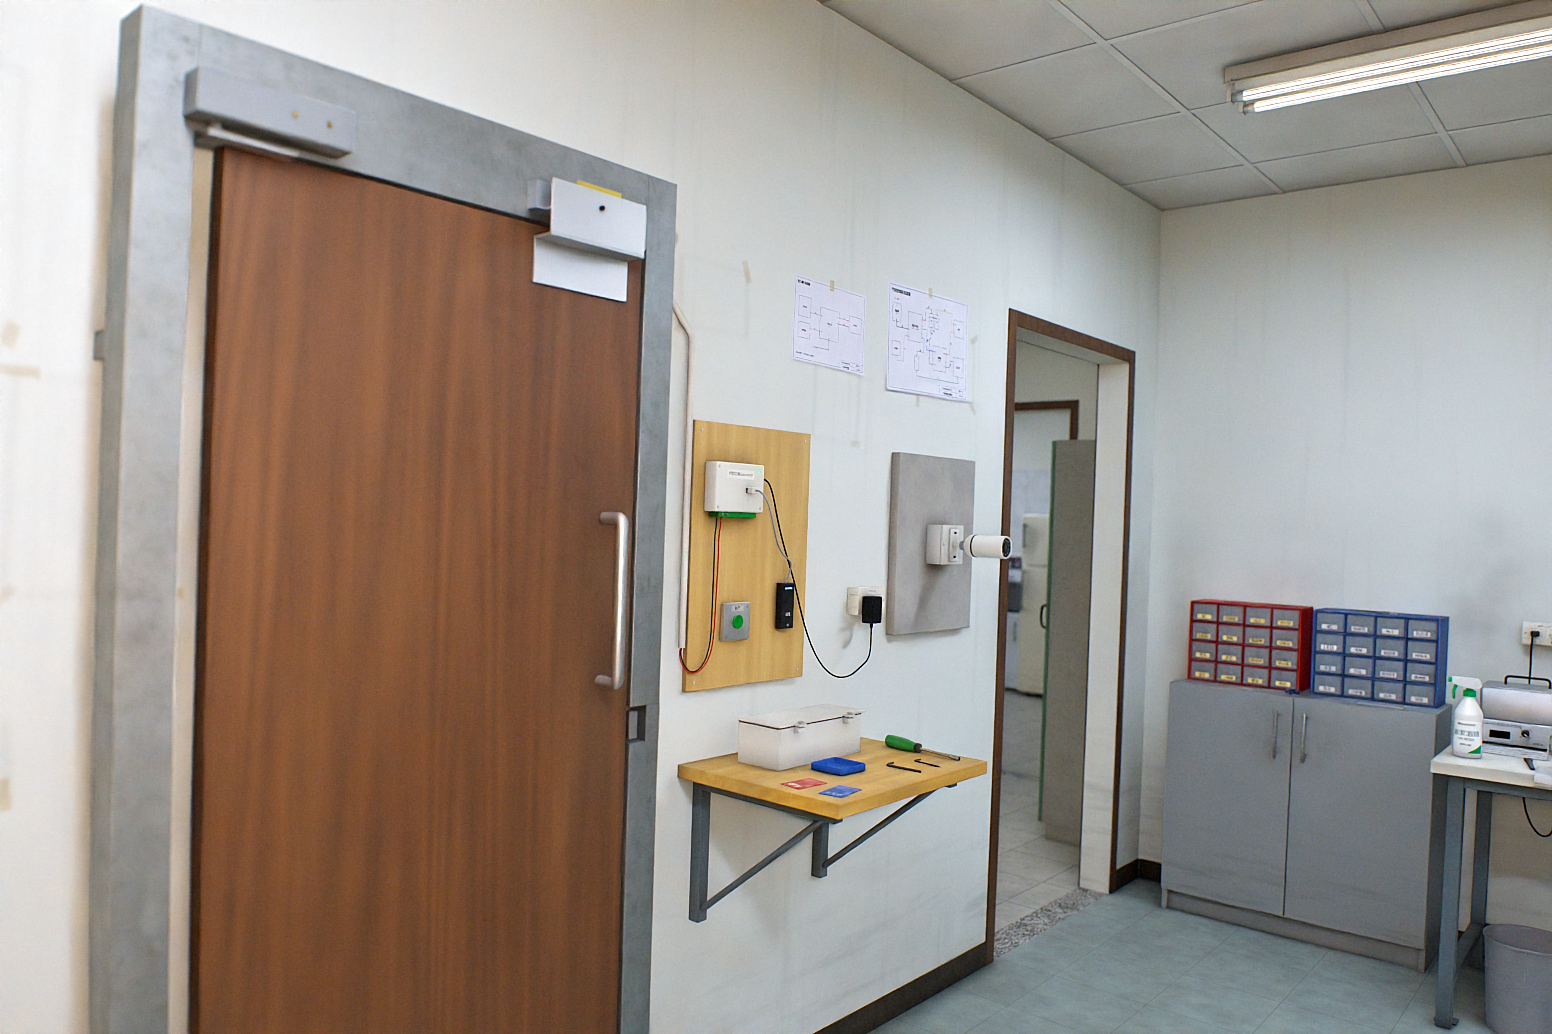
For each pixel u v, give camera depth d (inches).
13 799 57.14
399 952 67.28
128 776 55.07
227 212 58.21
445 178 68.02
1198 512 168.29
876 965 118.71
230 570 58.94
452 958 70.19
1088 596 189.01
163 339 55.80
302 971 62.53
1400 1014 124.84
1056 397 235.44
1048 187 143.71
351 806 64.66
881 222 115.42
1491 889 141.58
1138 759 172.05
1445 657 144.16
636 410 81.29
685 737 95.50
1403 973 136.81
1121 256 161.78
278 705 61.16
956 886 130.97
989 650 135.20
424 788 68.37
